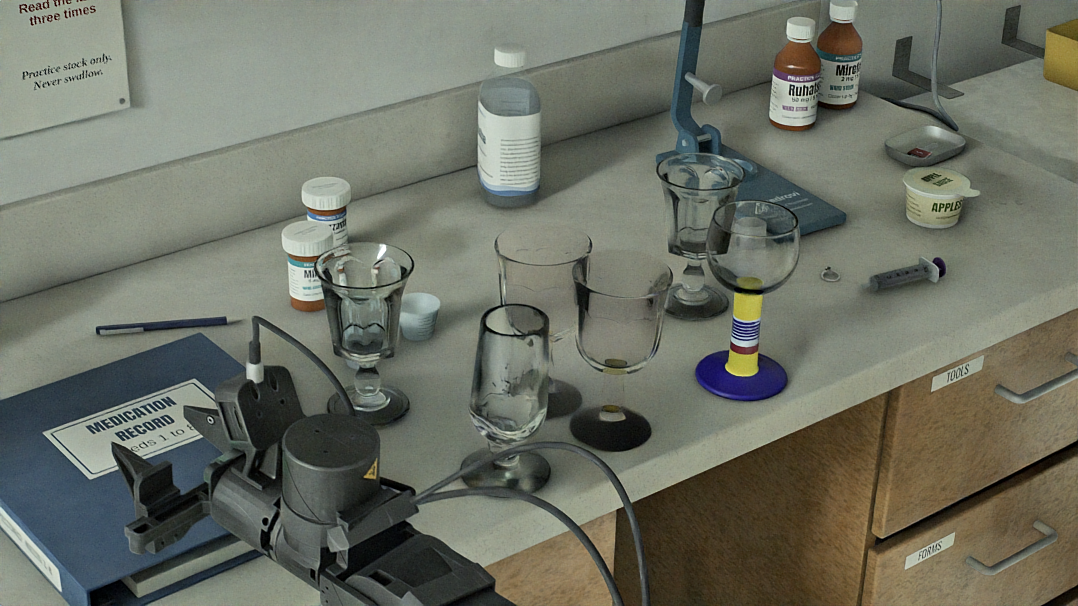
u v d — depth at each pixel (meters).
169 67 1.856
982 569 2.033
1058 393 2.027
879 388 1.766
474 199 2.059
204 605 1.403
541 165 2.146
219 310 1.819
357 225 1.995
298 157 1.976
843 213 2.012
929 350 1.793
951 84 2.677
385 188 2.068
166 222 1.904
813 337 1.795
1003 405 1.964
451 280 1.885
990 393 1.937
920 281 1.906
